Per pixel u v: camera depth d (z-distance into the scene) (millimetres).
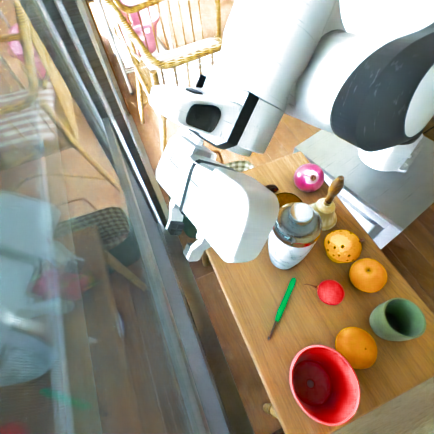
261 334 556
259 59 236
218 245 268
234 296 599
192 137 347
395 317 549
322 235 664
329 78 256
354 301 580
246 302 591
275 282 610
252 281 614
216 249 271
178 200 332
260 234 259
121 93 1607
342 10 1427
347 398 438
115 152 652
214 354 1003
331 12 245
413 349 528
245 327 565
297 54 237
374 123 236
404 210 816
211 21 2322
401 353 526
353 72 236
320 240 657
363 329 551
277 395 502
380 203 833
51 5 505
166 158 366
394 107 223
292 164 785
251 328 563
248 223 243
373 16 1281
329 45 264
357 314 566
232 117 246
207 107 232
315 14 226
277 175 767
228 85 245
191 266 1189
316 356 495
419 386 693
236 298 596
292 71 248
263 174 771
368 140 252
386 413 624
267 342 548
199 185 307
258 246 266
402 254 1166
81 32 555
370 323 541
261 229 256
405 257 1159
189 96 231
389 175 886
